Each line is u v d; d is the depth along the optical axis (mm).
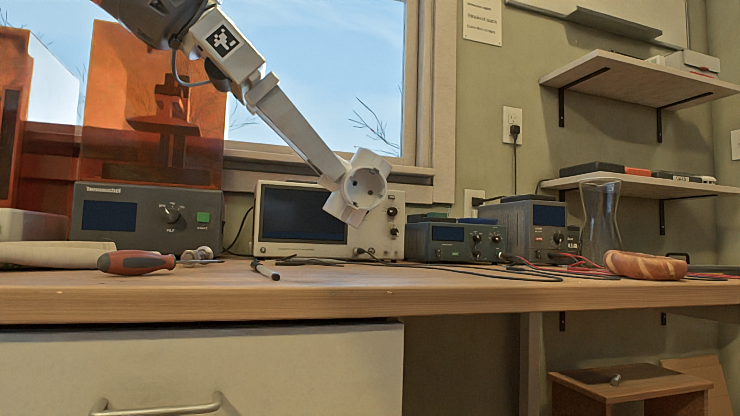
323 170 413
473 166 1218
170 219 668
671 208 1474
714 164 1567
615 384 1094
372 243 847
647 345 1393
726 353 1487
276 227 786
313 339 386
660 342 1413
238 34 343
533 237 911
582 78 1245
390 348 410
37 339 318
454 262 985
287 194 796
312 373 384
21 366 313
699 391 1153
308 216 807
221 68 354
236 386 362
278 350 376
